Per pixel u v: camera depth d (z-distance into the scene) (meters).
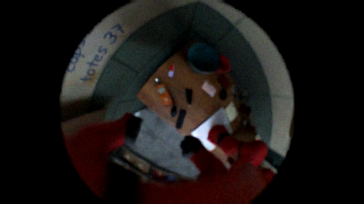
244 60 0.235
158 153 1.538
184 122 0.476
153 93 0.420
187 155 0.057
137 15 0.067
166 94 0.402
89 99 0.138
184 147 0.064
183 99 0.442
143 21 0.098
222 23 0.141
